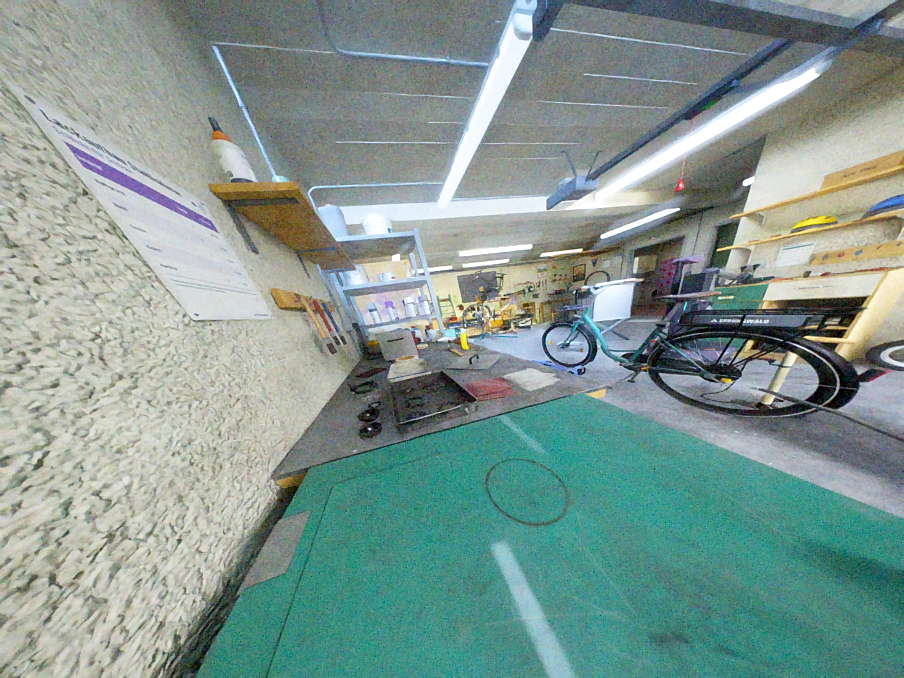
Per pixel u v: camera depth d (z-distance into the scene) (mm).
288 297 534
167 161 334
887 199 1262
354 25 687
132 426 186
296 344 537
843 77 1210
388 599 141
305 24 667
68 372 162
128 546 160
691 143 1501
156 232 269
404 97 938
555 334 4297
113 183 239
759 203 1762
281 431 368
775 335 942
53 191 191
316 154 1168
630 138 1443
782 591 118
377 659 117
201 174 406
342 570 162
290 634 132
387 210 1809
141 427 191
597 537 158
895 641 99
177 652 165
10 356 141
